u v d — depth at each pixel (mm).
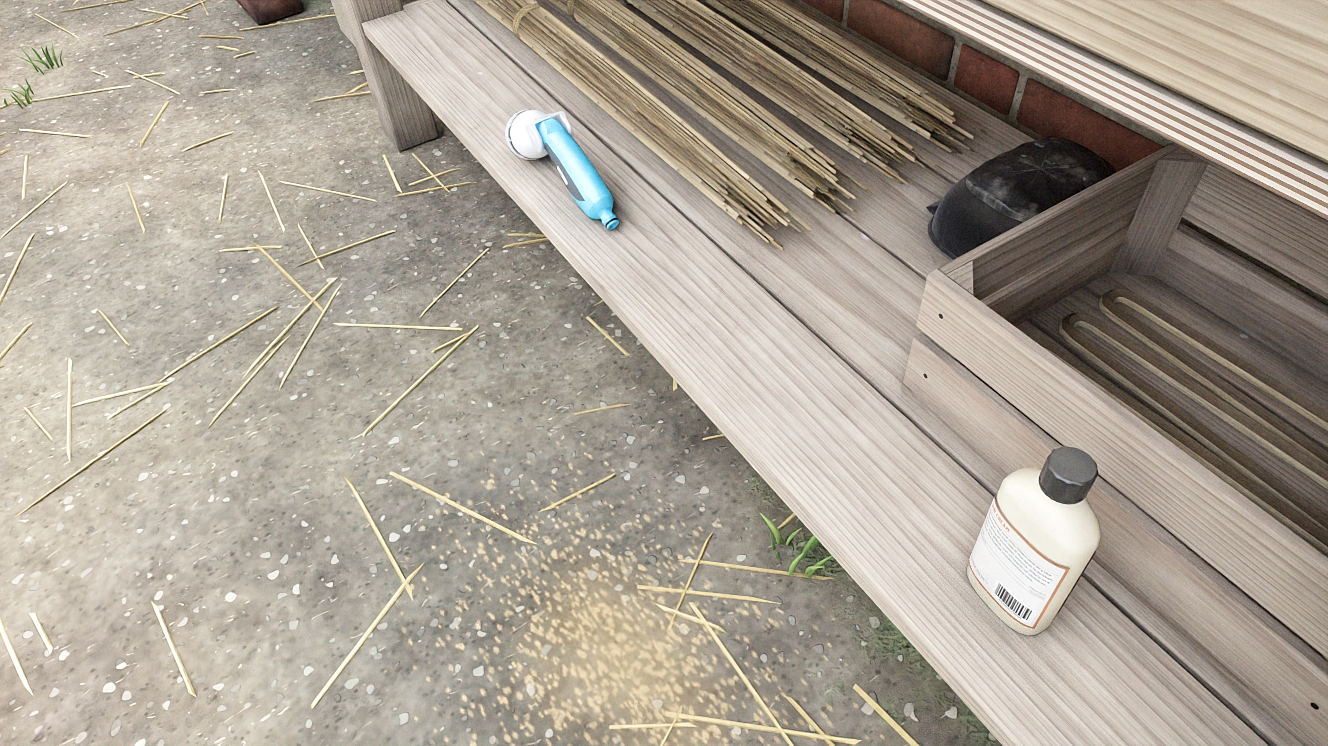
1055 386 612
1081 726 578
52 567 976
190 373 1168
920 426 756
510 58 1234
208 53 1779
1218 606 572
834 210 949
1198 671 598
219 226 1384
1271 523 515
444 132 1531
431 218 1367
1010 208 844
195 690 870
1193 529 562
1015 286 763
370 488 1025
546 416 1084
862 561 668
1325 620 507
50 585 961
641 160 1041
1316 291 719
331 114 1593
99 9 1948
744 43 1128
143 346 1208
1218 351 767
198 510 1017
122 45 1824
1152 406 741
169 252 1346
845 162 1015
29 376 1181
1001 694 595
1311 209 241
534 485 1015
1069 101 1082
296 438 1082
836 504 704
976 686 599
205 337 1214
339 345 1188
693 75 1083
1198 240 790
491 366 1146
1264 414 717
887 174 988
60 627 926
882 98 1060
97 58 1791
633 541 957
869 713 819
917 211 948
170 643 902
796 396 782
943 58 1223
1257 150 246
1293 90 231
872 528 687
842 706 824
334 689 863
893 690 832
